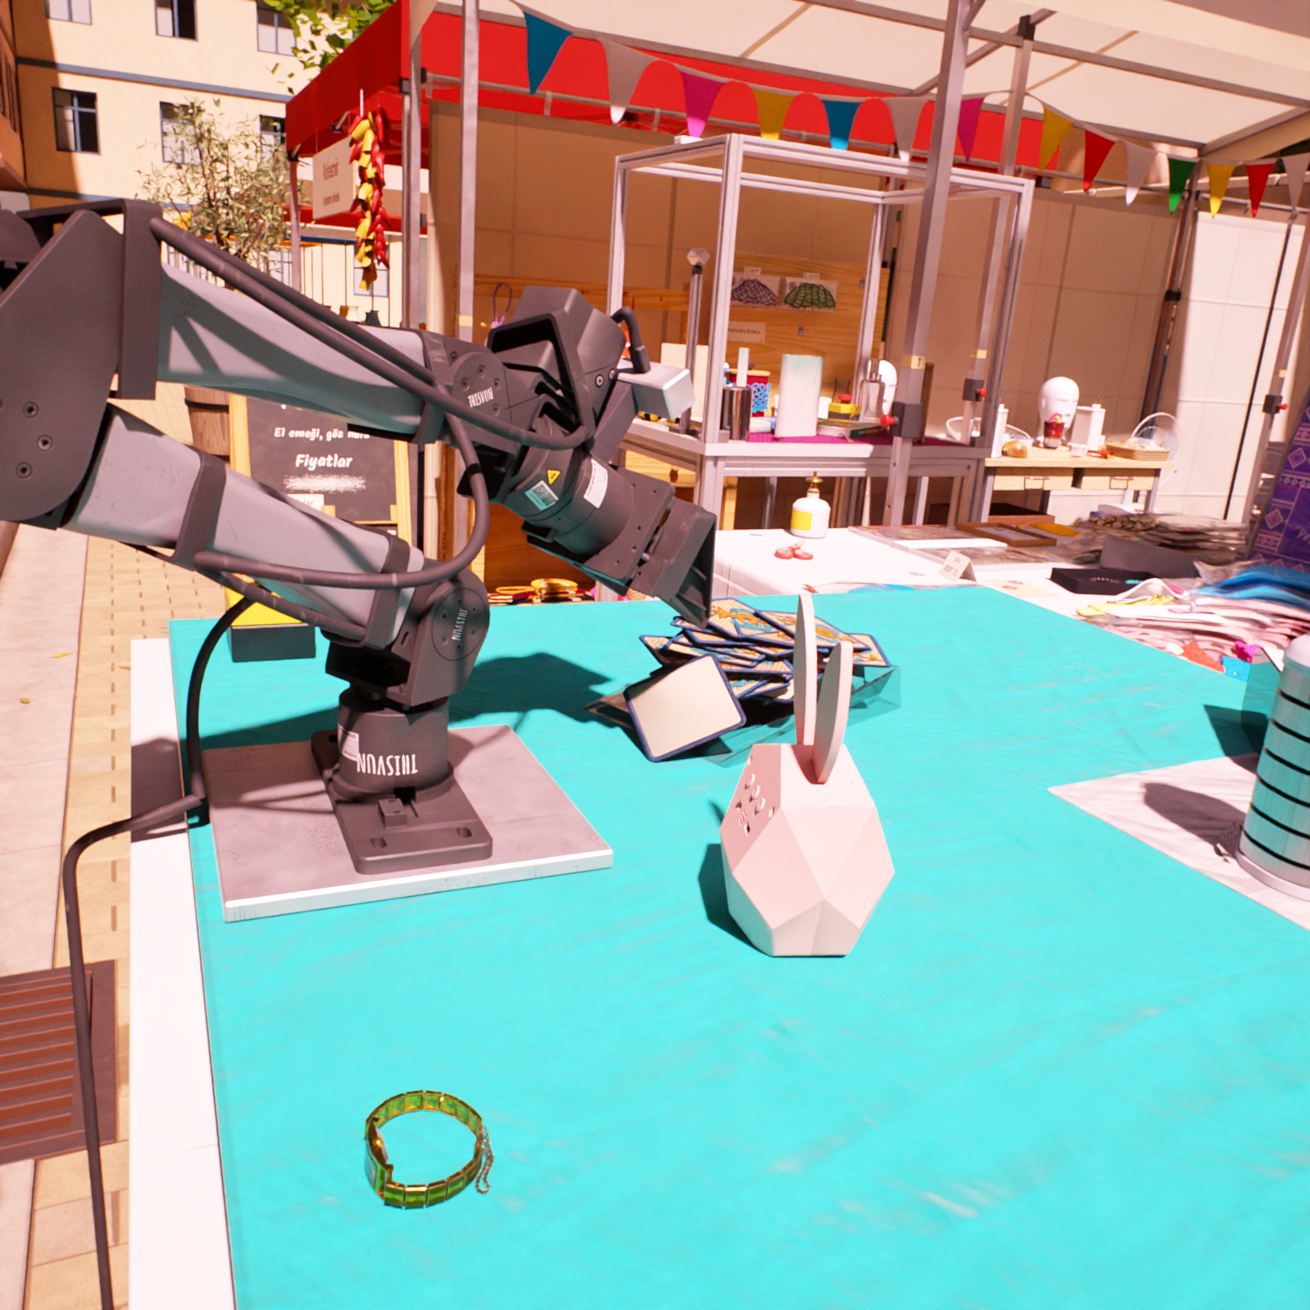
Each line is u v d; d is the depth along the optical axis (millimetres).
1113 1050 514
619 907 605
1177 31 3763
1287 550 2082
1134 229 5137
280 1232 382
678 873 646
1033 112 4718
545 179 3980
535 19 3187
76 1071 1761
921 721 926
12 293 420
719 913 606
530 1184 411
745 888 556
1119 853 713
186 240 450
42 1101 1696
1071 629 1256
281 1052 472
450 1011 507
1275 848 678
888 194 3178
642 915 599
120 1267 1419
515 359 688
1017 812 763
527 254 4029
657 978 543
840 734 516
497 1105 450
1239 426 5763
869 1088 476
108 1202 1516
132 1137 423
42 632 3856
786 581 2022
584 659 1022
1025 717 955
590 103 3958
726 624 901
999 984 560
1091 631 1254
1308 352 5795
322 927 565
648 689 842
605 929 583
